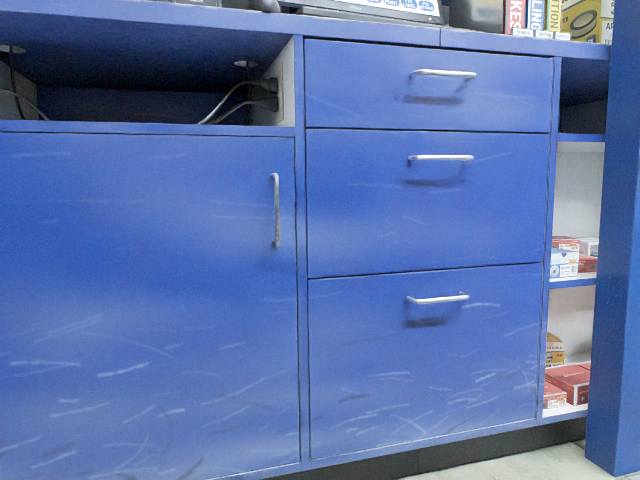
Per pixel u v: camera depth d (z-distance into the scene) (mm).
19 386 797
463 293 1015
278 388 935
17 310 783
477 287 1043
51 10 744
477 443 1169
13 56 984
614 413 1097
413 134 953
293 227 904
